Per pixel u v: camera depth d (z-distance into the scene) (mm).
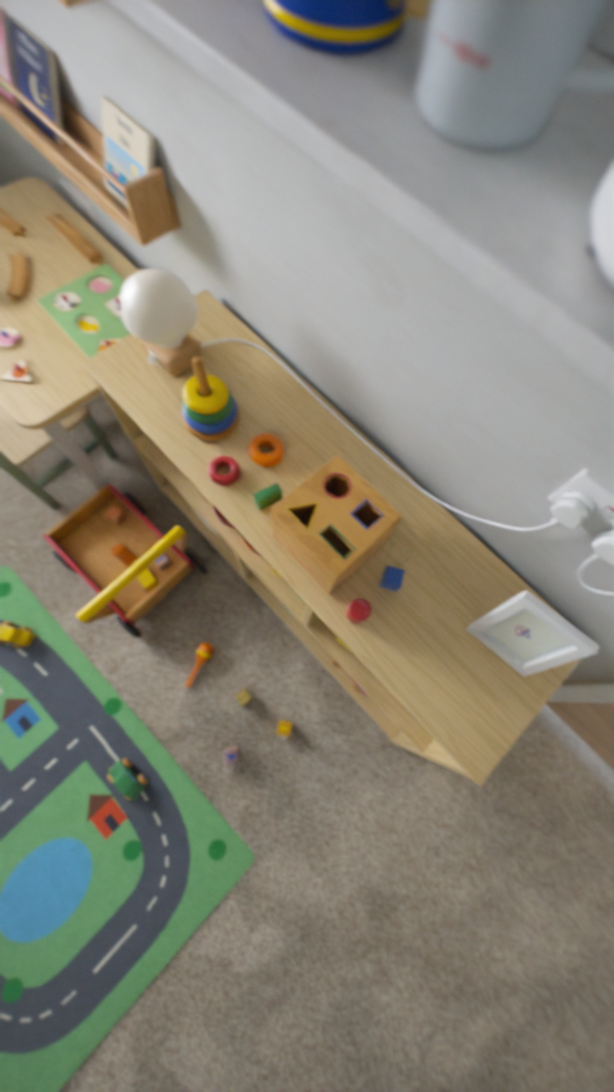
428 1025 1090
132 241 1190
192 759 1246
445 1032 1088
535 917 1180
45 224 1228
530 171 280
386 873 1189
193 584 1410
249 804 1219
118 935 1099
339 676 1300
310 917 1145
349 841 1208
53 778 1201
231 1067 1038
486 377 610
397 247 580
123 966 1080
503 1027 1099
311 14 289
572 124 300
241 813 1211
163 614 1372
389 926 1151
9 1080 1000
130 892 1130
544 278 249
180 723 1274
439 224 260
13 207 1241
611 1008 1127
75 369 1079
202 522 1428
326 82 295
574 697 993
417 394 740
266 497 803
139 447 1184
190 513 1435
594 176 283
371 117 286
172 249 1050
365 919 1152
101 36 740
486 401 638
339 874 1181
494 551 875
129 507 1350
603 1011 1123
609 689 866
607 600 724
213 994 1081
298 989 1095
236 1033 1059
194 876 1150
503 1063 1076
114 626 1350
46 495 1376
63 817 1173
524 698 759
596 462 569
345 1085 1042
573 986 1136
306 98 288
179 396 910
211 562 1438
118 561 1346
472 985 1122
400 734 1239
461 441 735
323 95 290
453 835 1230
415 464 881
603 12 319
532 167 281
